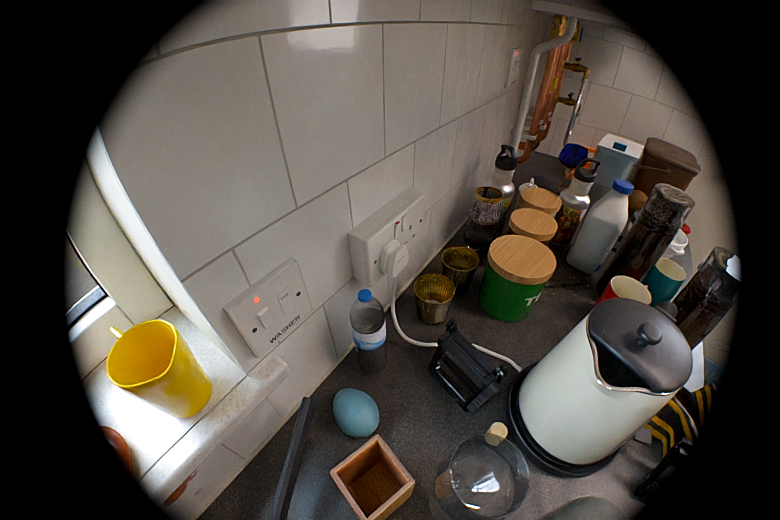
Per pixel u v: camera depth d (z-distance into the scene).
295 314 0.340
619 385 0.398
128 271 0.327
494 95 0.621
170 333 0.276
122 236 0.307
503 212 0.701
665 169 0.780
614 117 0.952
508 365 0.497
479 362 0.414
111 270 0.307
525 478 0.371
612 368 0.403
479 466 0.384
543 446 0.369
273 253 0.287
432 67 0.383
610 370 0.408
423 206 0.460
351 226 0.378
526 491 0.359
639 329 0.262
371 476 0.370
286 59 0.213
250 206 0.244
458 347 0.429
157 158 0.168
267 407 0.378
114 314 0.327
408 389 0.465
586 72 0.787
